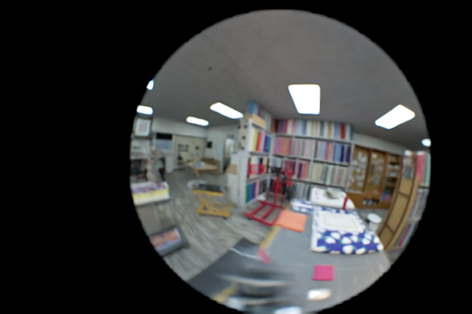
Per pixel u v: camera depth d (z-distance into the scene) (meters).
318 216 0.880
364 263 0.241
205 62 0.725
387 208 2.127
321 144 2.957
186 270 0.332
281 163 3.450
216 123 4.439
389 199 2.287
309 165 3.377
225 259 0.807
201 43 0.350
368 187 2.667
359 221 0.709
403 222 0.555
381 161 2.463
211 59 0.711
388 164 2.274
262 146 2.889
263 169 2.389
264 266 0.069
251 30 0.397
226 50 0.633
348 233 0.521
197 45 0.348
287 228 0.677
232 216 1.891
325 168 2.957
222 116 3.416
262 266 0.069
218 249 0.939
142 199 0.266
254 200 2.869
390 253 0.496
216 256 0.801
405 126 1.108
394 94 0.637
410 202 0.549
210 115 3.193
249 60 0.907
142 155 1.568
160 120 2.216
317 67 0.940
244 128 2.199
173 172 3.298
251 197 2.700
